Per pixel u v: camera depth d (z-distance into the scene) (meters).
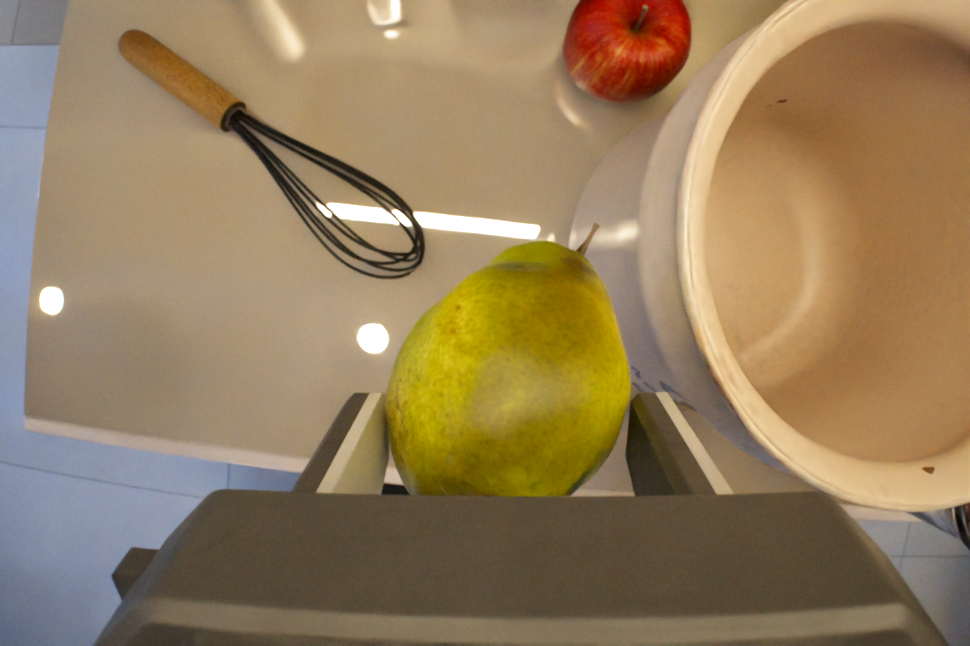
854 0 0.186
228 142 0.396
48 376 0.401
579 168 0.401
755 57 0.184
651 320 0.223
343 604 0.067
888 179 0.316
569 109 0.399
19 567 1.296
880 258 0.347
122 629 0.069
